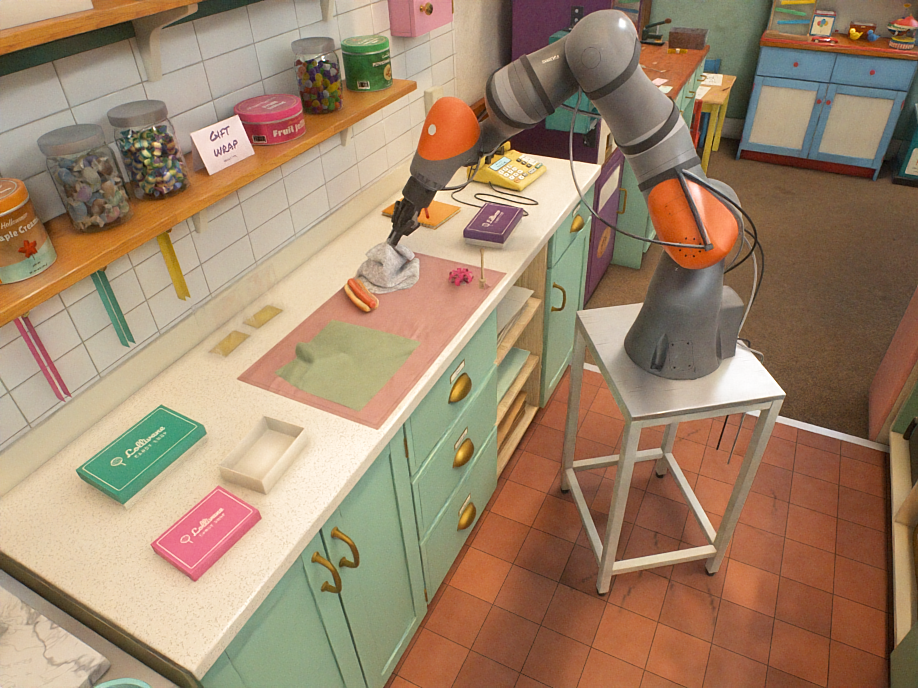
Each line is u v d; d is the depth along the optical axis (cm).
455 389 149.0
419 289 158.7
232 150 123.2
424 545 159.3
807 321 291.7
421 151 146.0
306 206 167.6
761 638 175.6
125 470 108.8
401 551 148.4
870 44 380.6
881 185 405.1
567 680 168.9
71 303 114.3
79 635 89.5
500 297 158.7
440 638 179.4
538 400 234.8
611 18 118.1
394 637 158.7
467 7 218.6
